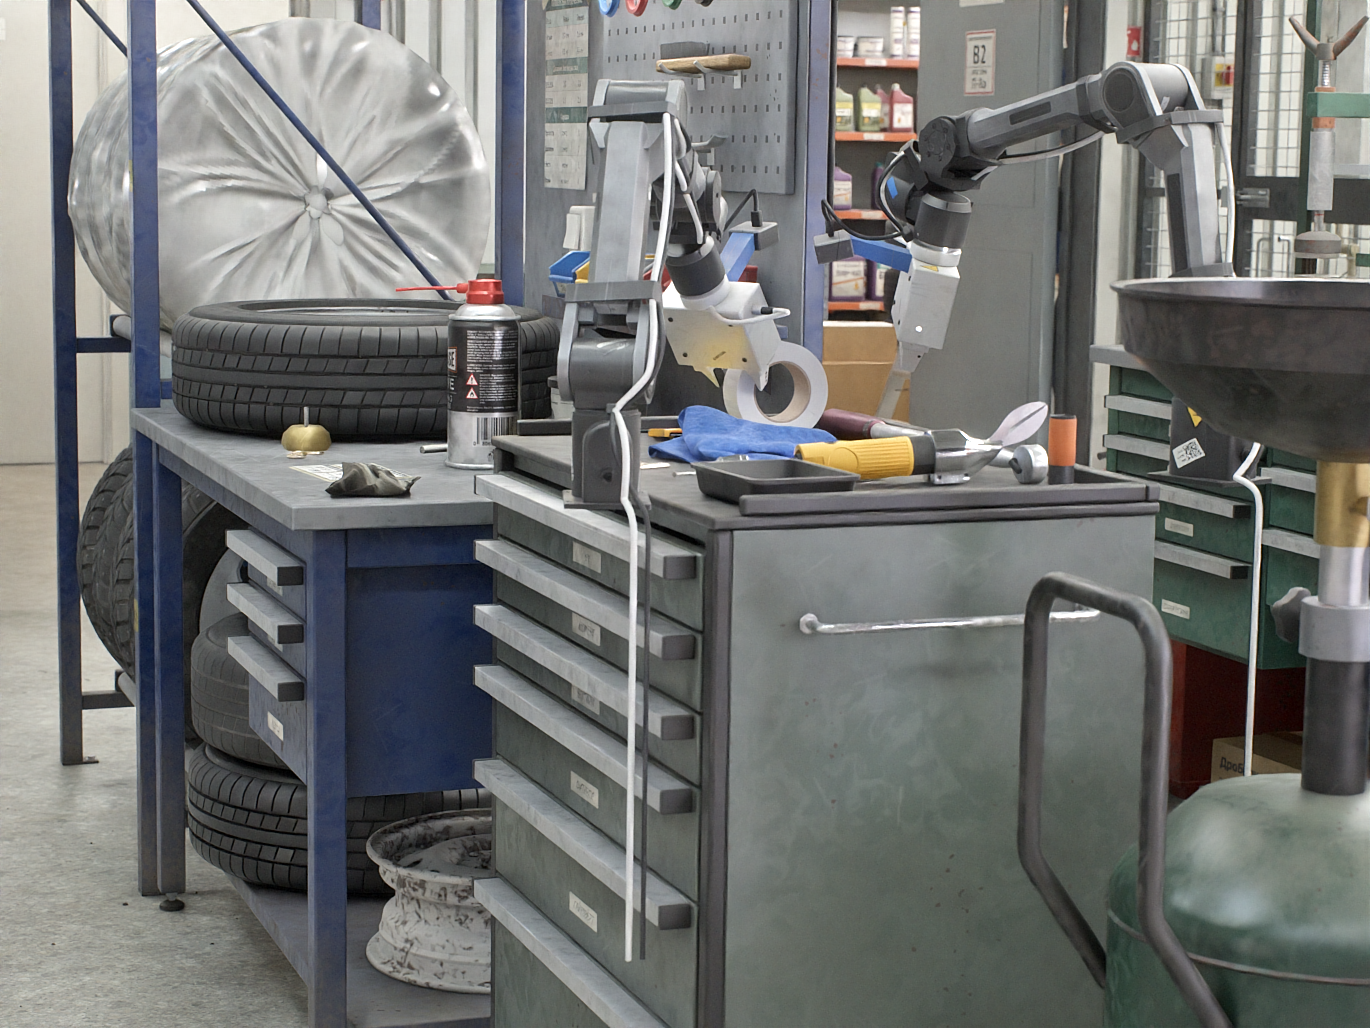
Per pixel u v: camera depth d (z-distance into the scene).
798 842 2.452
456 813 3.628
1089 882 2.569
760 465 2.565
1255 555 2.607
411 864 3.461
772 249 3.325
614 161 2.496
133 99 4.111
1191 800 2.261
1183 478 2.681
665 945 2.531
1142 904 2.062
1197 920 2.131
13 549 7.903
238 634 3.817
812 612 2.426
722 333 2.923
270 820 3.704
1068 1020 2.581
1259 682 5.037
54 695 5.828
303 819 3.685
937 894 2.511
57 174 5.020
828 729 2.448
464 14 7.010
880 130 12.422
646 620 2.375
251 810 3.729
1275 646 4.318
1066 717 2.535
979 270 8.329
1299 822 2.162
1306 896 2.102
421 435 3.718
